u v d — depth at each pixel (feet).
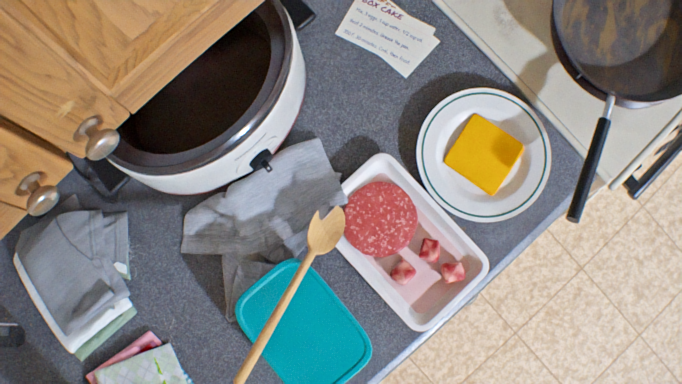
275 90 2.879
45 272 3.247
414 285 3.253
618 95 3.194
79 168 3.450
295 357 3.050
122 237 3.350
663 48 3.344
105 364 3.250
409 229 3.267
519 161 3.318
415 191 3.284
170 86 3.311
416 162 3.364
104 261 3.291
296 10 3.117
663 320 6.046
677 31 3.356
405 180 3.292
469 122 3.340
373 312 3.258
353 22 3.495
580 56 3.359
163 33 1.700
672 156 3.819
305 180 3.330
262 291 3.105
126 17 1.497
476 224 3.300
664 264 6.131
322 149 3.381
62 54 1.420
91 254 3.273
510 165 3.297
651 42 3.353
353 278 3.289
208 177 3.037
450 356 6.110
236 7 1.827
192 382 3.228
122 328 3.304
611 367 6.006
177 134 3.269
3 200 1.692
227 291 3.267
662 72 3.324
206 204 3.338
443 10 3.486
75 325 3.191
